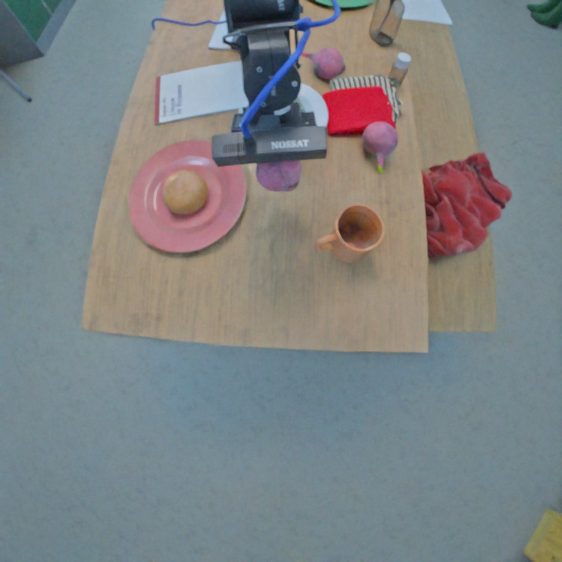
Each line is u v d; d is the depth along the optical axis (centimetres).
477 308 88.3
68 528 113.3
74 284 135.6
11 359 128.3
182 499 118.9
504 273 138.4
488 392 128.1
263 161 35.6
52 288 135.2
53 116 153.7
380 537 116.0
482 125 153.8
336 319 59.5
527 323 133.9
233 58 70.9
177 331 58.8
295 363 130.7
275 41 26.0
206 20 73.9
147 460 121.9
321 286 60.6
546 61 168.1
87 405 125.6
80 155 148.2
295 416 126.6
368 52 71.8
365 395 128.3
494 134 153.0
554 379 128.7
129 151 65.8
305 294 60.3
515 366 130.2
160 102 67.4
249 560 113.7
